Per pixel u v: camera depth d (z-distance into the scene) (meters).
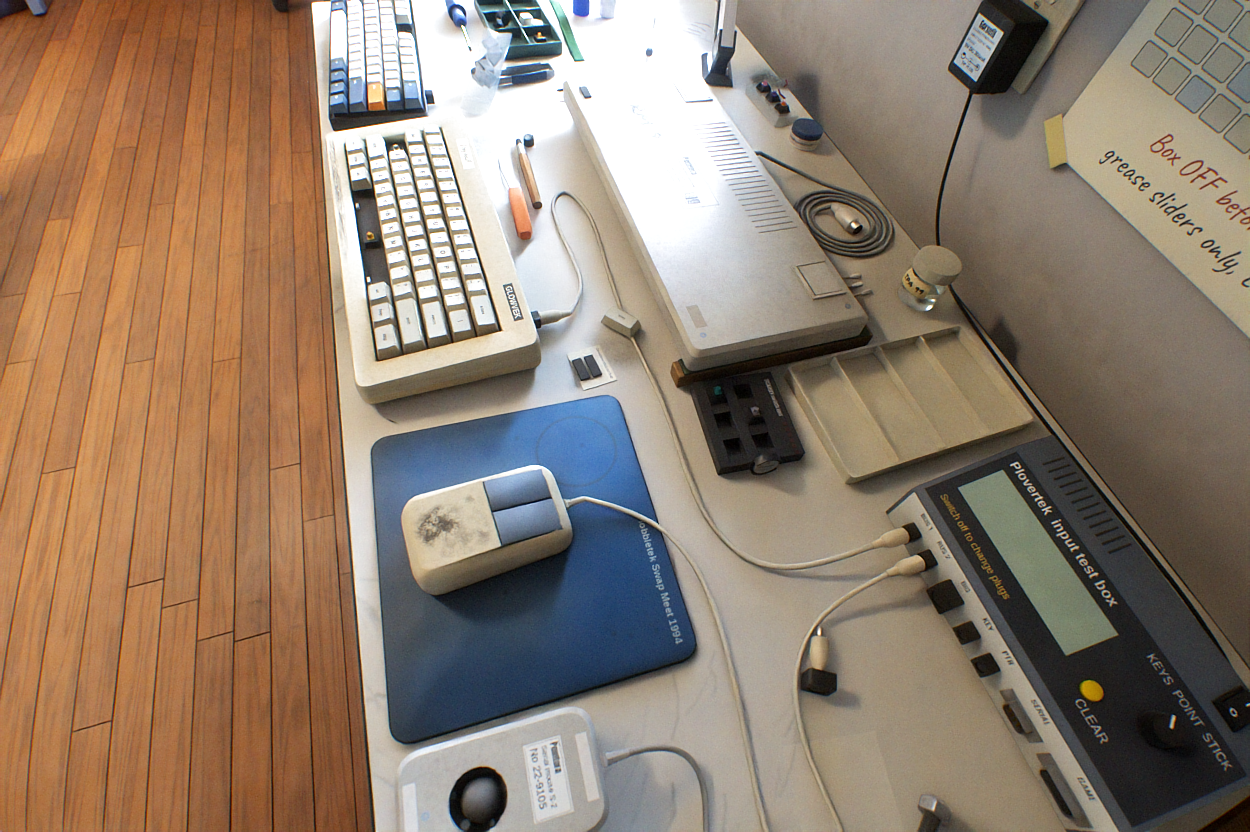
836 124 0.748
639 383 0.482
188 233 1.511
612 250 0.563
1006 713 0.353
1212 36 0.368
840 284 0.507
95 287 1.388
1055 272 0.514
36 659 0.962
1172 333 0.436
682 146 0.595
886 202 0.695
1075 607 0.348
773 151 0.682
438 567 0.347
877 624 0.393
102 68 1.864
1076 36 0.452
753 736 0.349
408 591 0.370
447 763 0.299
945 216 0.616
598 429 0.448
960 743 0.358
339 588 1.074
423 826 0.284
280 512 1.139
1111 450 0.501
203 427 1.220
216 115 1.786
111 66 1.874
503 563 0.366
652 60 0.769
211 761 0.913
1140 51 0.410
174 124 1.744
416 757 0.299
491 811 0.294
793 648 0.380
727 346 0.458
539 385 0.471
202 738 0.928
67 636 0.986
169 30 2.019
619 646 0.365
